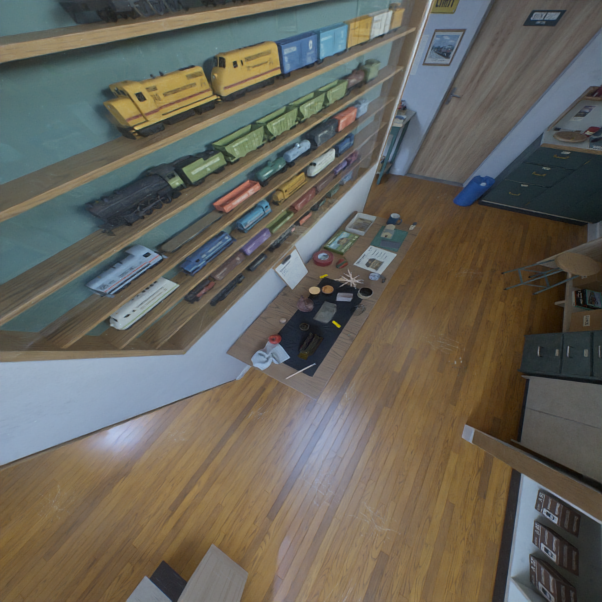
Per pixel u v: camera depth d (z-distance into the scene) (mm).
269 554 1114
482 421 1400
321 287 1182
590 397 1108
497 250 2203
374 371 1594
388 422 1415
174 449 1375
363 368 1609
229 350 1005
